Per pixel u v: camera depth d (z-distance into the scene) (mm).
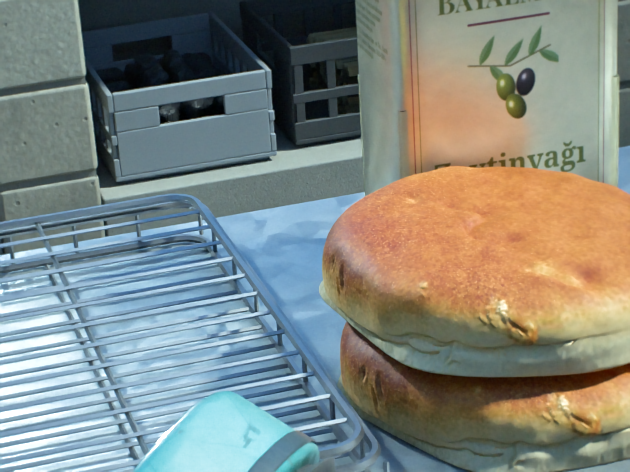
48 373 859
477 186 828
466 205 810
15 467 773
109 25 3164
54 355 876
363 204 821
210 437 324
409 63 854
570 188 826
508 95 873
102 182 2869
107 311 917
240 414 334
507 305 733
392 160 881
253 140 2881
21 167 2737
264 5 3140
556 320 730
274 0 3142
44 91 2704
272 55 3271
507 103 875
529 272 746
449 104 867
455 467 756
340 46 2894
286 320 837
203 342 878
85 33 3101
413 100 861
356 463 716
